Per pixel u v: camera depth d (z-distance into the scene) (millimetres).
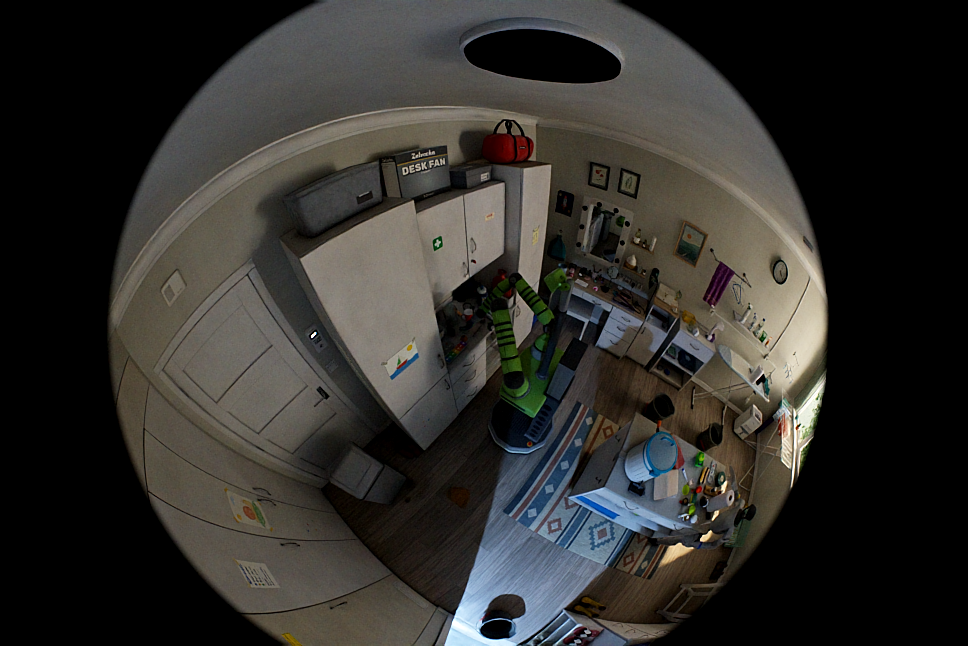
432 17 87
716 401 1951
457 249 1433
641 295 2397
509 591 1118
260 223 731
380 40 129
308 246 661
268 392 1120
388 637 362
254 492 794
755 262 924
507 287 1602
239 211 602
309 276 664
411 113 981
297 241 729
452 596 1108
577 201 2291
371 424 2109
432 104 925
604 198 2038
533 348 1581
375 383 1172
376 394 1375
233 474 714
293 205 620
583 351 1188
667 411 1919
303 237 746
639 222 1912
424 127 1132
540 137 2005
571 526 1507
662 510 813
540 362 1554
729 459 1303
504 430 2025
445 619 831
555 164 2146
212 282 616
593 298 2489
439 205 1144
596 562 1169
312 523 1113
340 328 864
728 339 1599
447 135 1294
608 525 1419
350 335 921
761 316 1051
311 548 817
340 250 719
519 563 1328
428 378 1571
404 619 630
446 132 1271
